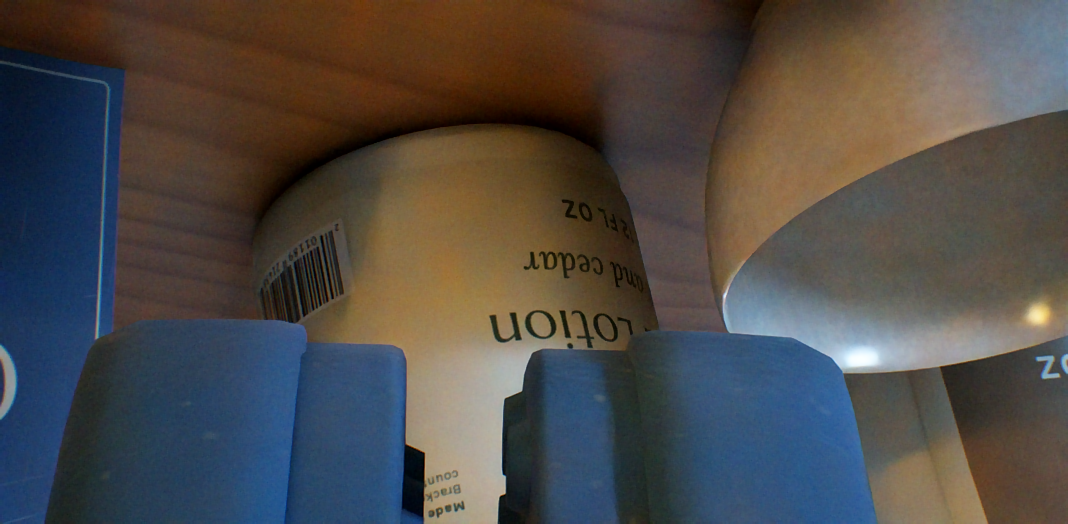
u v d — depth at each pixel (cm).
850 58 39.3
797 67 40.1
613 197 45.8
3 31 39.2
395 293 43.2
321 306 43.8
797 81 39.9
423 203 43.7
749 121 40.7
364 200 44.0
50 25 39.3
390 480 7.6
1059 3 38.8
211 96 42.3
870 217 46.9
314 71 42.3
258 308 46.0
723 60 45.0
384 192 43.9
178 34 40.3
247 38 40.9
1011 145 46.9
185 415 7.7
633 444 7.8
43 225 39.6
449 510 41.5
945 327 46.8
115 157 40.7
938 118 38.1
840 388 8.2
